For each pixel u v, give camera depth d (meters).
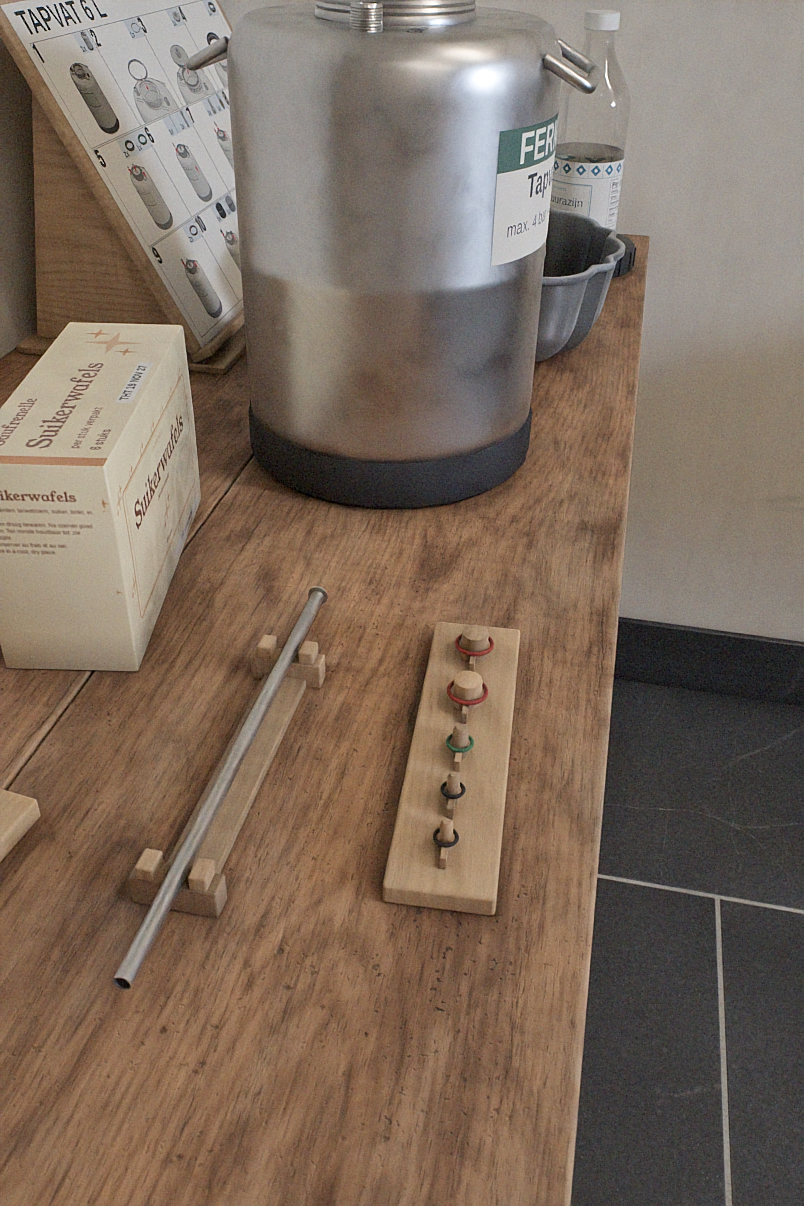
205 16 1.135
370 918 0.456
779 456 1.477
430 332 0.673
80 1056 0.401
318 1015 0.417
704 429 1.478
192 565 0.684
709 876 1.399
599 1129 1.114
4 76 0.932
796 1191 1.065
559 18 1.234
